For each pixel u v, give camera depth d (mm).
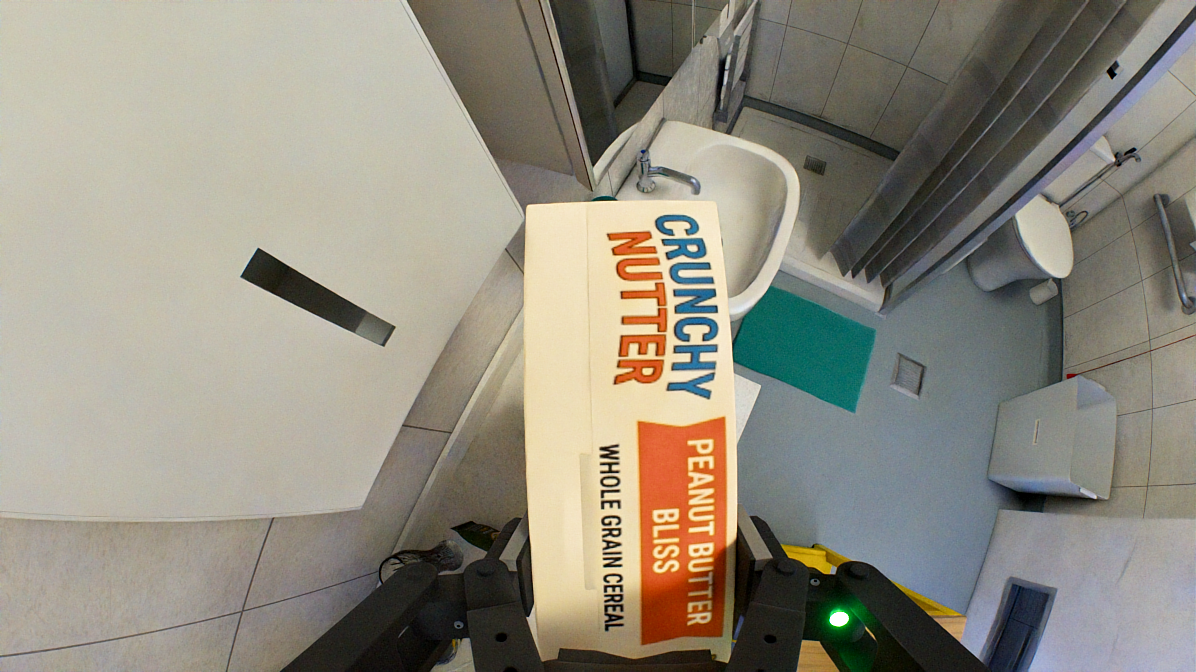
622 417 105
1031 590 706
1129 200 739
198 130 82
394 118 160
